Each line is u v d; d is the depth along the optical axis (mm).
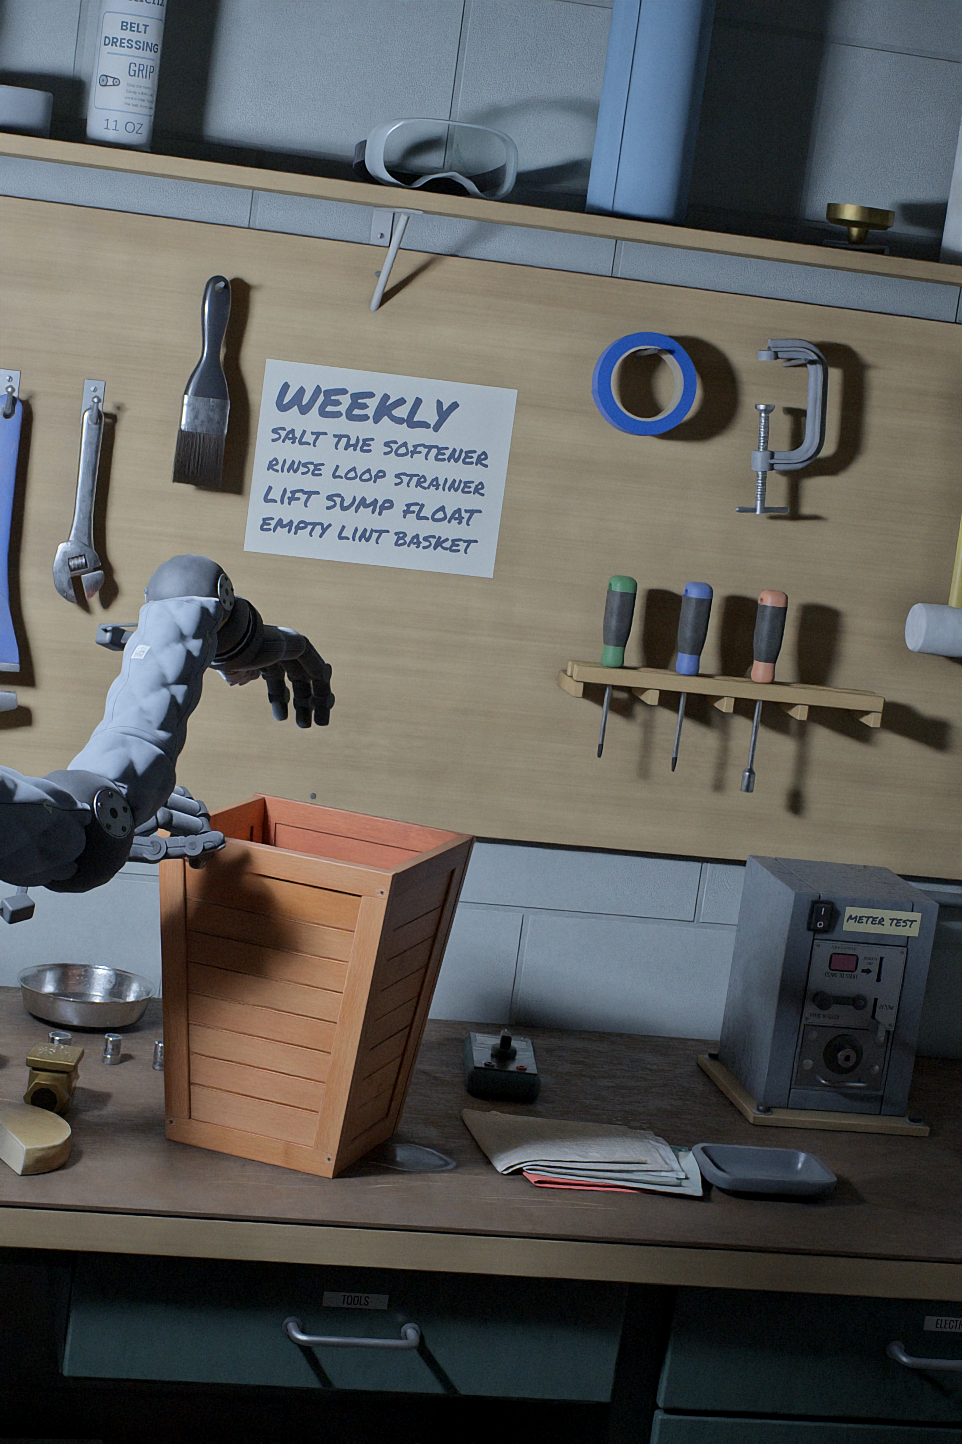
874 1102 3070
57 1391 3270
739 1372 2680
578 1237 2601
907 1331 2705
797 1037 3040
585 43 3099
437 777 3200
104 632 2411
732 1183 2752
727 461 3196
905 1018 3058
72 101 3007
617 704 3224
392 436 3118
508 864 3256
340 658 3153
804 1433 2705
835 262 2971
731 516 3209
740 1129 2996
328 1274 2583
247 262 3054
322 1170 2663
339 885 2593
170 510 3087
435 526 3146
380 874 2577
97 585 3041
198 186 3049
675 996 3325
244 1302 2573
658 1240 2616
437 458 3132
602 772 3236
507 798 3220
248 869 2621
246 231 3047
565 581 3186
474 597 3170
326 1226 2554
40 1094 2712
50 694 3099
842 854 3310
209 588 2335
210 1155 2683
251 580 3118
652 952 3309
